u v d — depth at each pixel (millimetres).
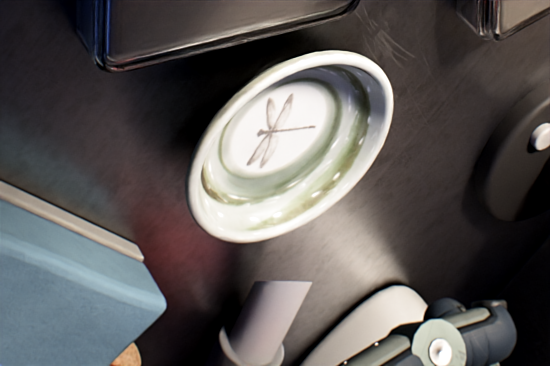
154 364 467
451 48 455
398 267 542
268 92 388
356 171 428
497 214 543
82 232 376
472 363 220
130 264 388
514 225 590
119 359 406
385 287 547
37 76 334
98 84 351
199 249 436
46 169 360
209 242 437
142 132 376
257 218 417
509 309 626
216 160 393
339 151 429
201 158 365
